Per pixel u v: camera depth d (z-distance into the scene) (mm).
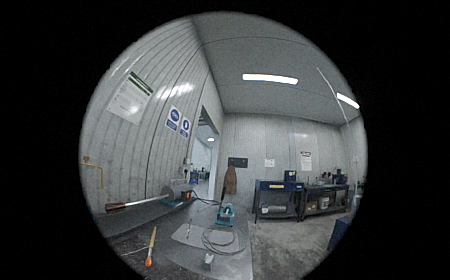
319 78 866
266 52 849
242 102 2280
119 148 301
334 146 1834
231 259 185
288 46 614
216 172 2323
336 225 458
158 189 587
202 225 376
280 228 1298
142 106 396
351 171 1314
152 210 367
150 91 419
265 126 2521
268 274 428
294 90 1439
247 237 297
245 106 2433
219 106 2191
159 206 436
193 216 452
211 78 1434
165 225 306
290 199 1932
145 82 360
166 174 683
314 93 1261
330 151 1864
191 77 838
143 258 108
